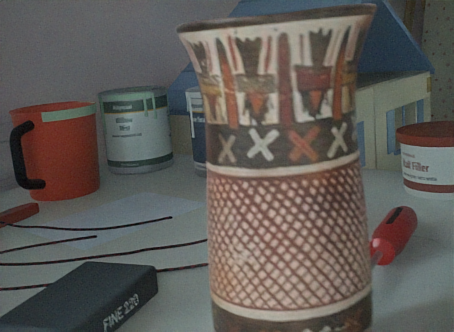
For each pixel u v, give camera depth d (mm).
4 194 874
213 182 297
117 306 431
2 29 936
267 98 267
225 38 260
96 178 842
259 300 287
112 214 723
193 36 272
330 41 261
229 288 297
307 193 276
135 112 908
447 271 483
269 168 274
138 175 919
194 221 669
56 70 1017
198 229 640
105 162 1111
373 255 487
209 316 442
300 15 249
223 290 301
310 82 266
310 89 267
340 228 284
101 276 469
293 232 277
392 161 1295
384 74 1423
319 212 278
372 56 1438
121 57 1124
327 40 260
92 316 405
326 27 256
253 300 289
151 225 668
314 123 272
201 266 532
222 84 275
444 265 495
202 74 284
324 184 278
